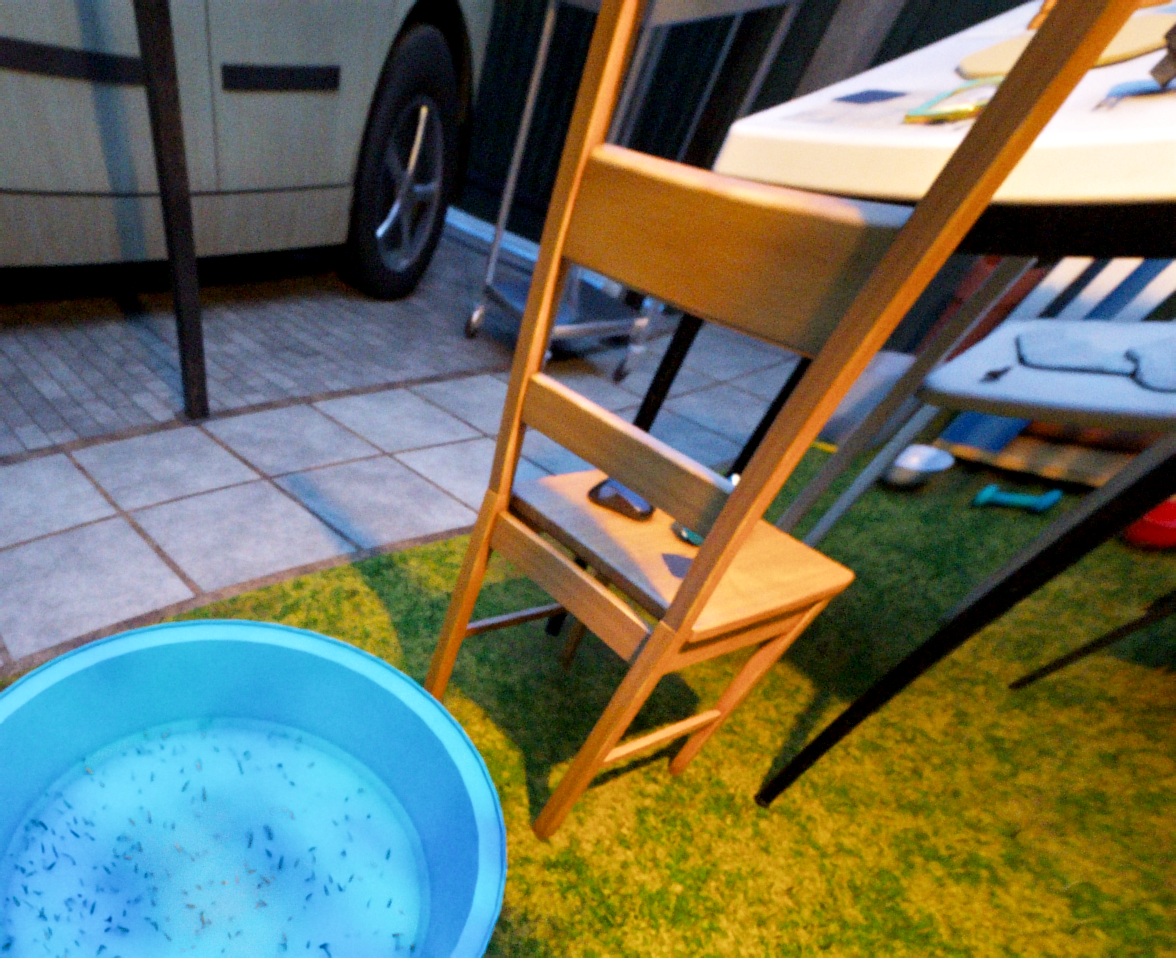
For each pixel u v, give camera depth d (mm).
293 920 971
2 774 949
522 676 1305
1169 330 1191
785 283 480
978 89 765
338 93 2215
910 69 850
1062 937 1047
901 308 445
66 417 1931
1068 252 676
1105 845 1165
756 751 1252
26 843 1016
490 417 2103
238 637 1032
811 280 468
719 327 2773
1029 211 683
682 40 2627
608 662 1362
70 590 1387
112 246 2160
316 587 1427
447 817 948
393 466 1819
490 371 2374
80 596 1374
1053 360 1137
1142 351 1105
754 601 744
